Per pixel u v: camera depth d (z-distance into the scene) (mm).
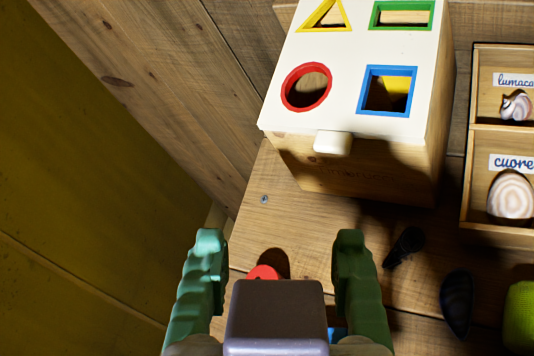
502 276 372
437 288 394
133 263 1127
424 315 393
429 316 390
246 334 132
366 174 418
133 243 1122
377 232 443
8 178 807
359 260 246
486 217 395
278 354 129
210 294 225
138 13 690
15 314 833
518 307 322
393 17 444
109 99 1018
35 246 872
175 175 1241
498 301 365
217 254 251
